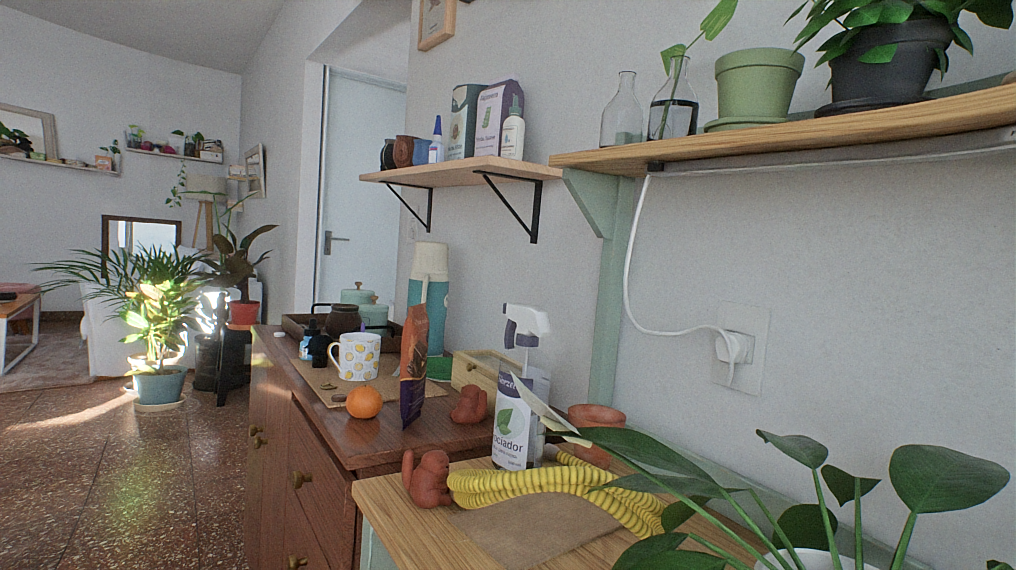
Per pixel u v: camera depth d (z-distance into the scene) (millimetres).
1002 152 437
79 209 5110
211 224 5377
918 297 565
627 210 877
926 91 540
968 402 535
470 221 1387
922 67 474
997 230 522
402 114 3495
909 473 454
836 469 504
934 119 418
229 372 3208
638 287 890
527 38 1181
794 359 671
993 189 525
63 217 5068
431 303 1287
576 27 1041
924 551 566
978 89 513
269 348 1319
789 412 675
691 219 804
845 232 624
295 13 3327
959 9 482
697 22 804
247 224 5037
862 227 610
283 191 3560
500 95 1069
